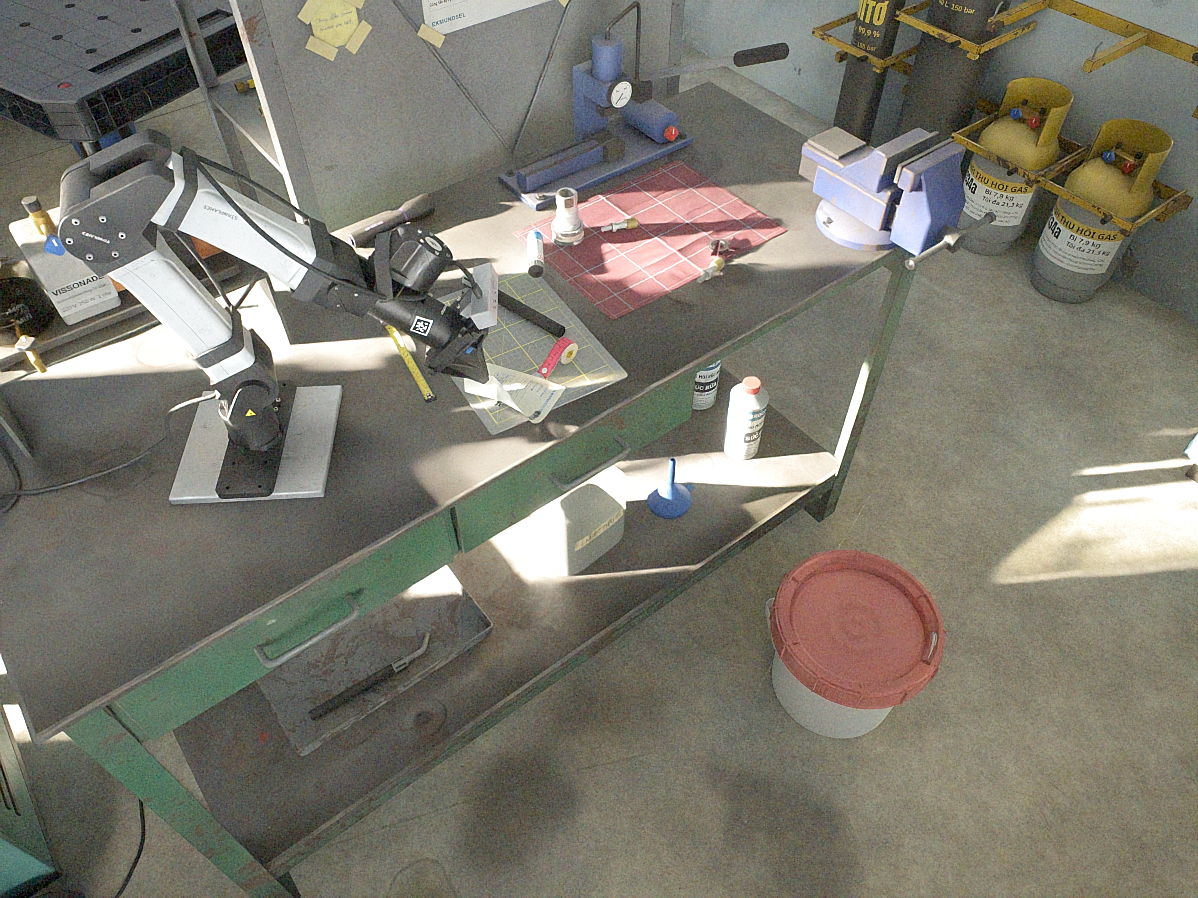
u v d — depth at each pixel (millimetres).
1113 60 2328
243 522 1101
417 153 1593
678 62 1856
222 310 1021
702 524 1937
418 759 1595
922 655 1666
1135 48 2368
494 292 1088
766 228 1504
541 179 1551
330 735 1604
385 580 1156
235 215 915
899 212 1390
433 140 1598
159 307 959
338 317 1354
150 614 1016
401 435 1197
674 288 1399
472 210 1539
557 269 1430
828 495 2162
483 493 1174
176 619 1012
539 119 1720
